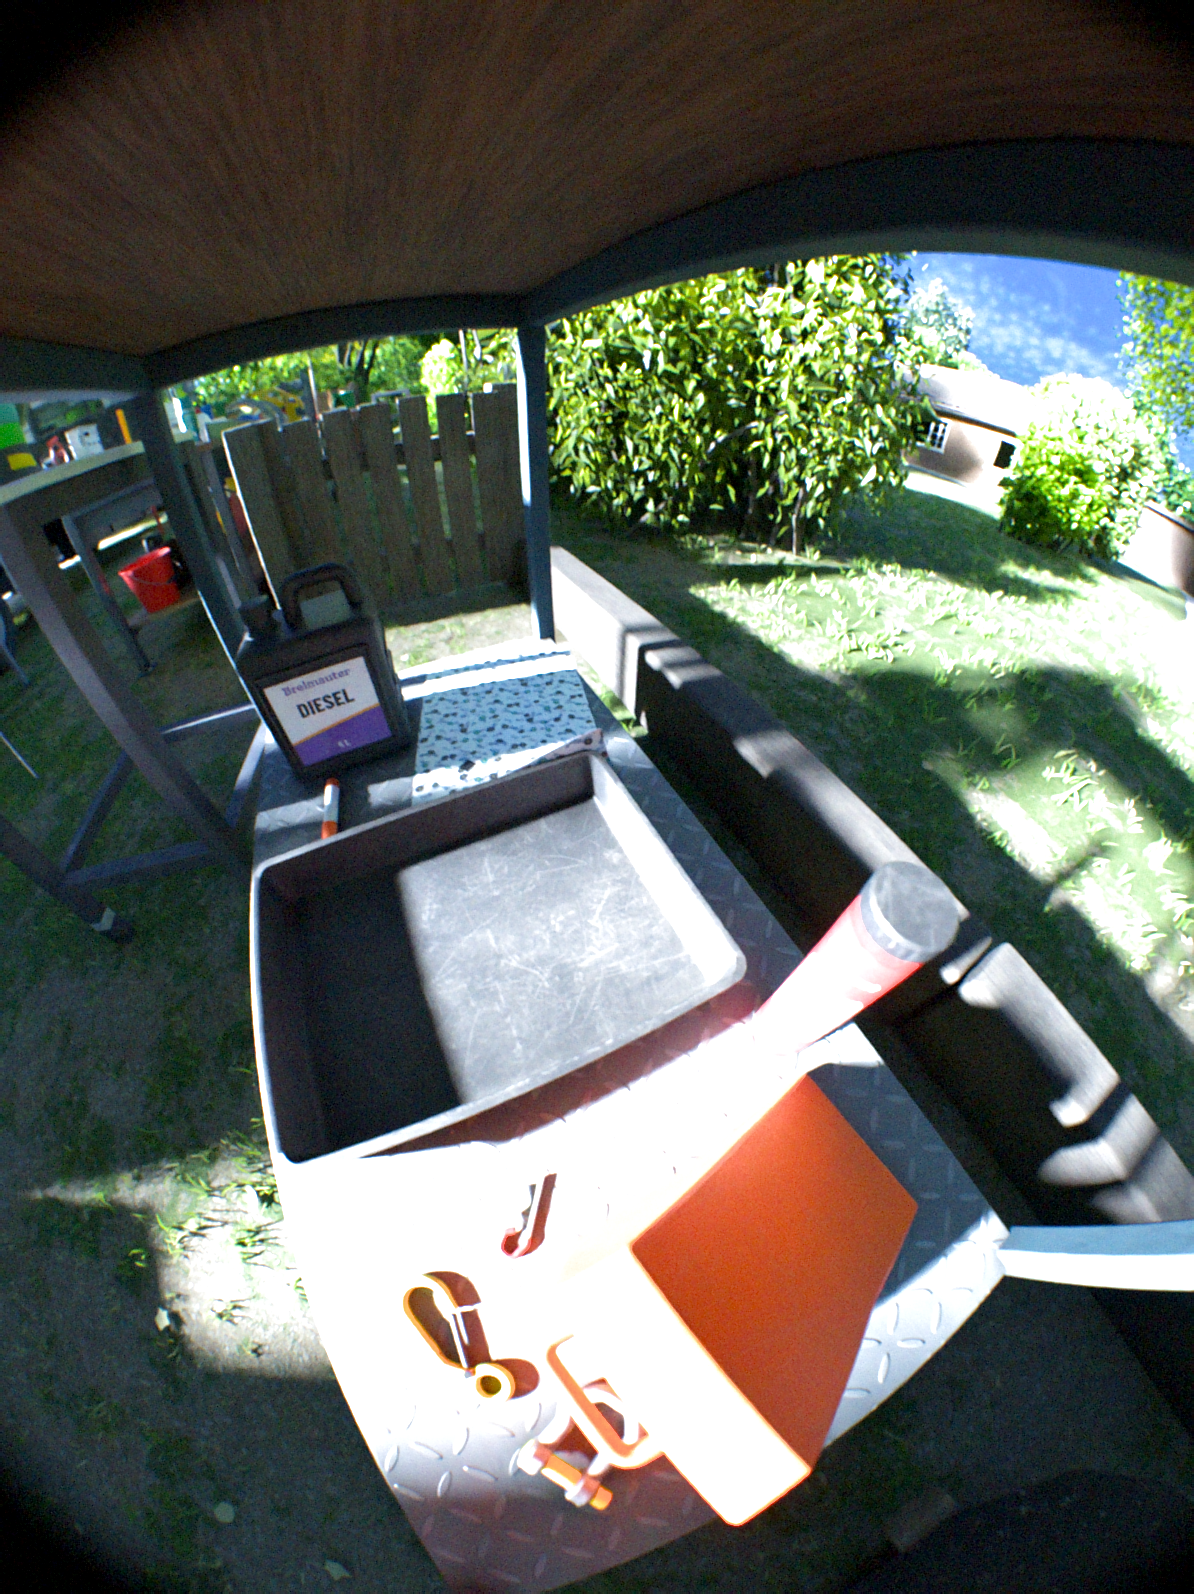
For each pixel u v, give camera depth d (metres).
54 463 1.622
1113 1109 0.332
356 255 0.197
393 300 0.342
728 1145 0.271
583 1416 0.126
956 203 0.078
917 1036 0.570
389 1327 0.192
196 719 0.722
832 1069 0.357
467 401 2.852
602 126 0.089
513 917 0.444
